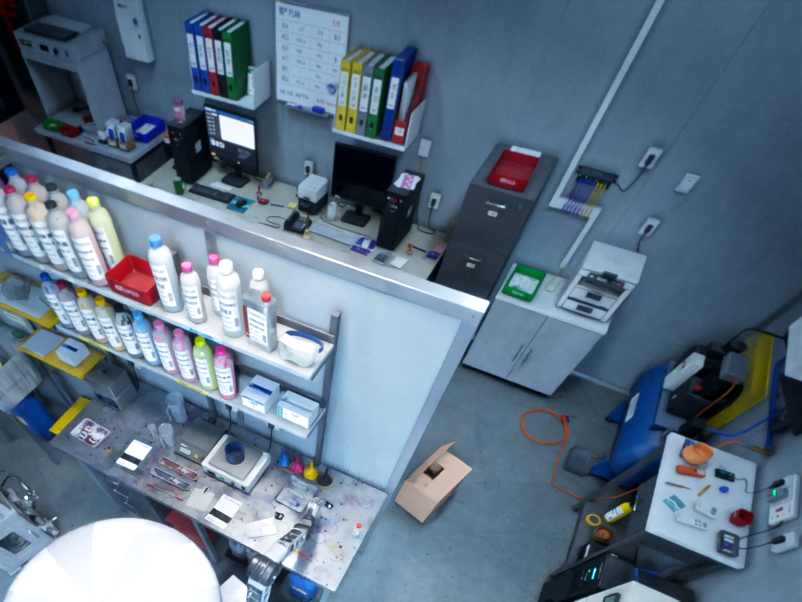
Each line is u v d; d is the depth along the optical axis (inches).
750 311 105.49
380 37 97.58
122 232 59.10
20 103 149.67
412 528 116.60
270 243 48.71
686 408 101.22
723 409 97.07
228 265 46.81
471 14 88.13
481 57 92.43
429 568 111.66
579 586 90.93
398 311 48.06
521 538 115.43
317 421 65.93
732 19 74.15
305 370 52.53
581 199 98.79
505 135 100.90
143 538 37.94
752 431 91.77
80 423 86.29
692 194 93.86
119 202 54.92
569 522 117.55
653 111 86.91
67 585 35.25
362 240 122.45
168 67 124.62
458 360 49.28
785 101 78.32
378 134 107.52
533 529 116.60
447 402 135.60
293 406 63.09
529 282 117.73
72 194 52.59
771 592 69.24
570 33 83.93
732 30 75.02
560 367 123.93
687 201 95.12
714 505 80.95
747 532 78.55
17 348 92.39
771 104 79.33
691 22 76.36
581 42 84.18
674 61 80.67
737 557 76.42
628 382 134.51
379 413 63.95
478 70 94.27
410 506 115.70
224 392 65.39
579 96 90.14
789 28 72.25
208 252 54.27
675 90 83.39
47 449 127.35
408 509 117.55
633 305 116.64
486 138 103.02
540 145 99.36
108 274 57.00
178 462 83.74
